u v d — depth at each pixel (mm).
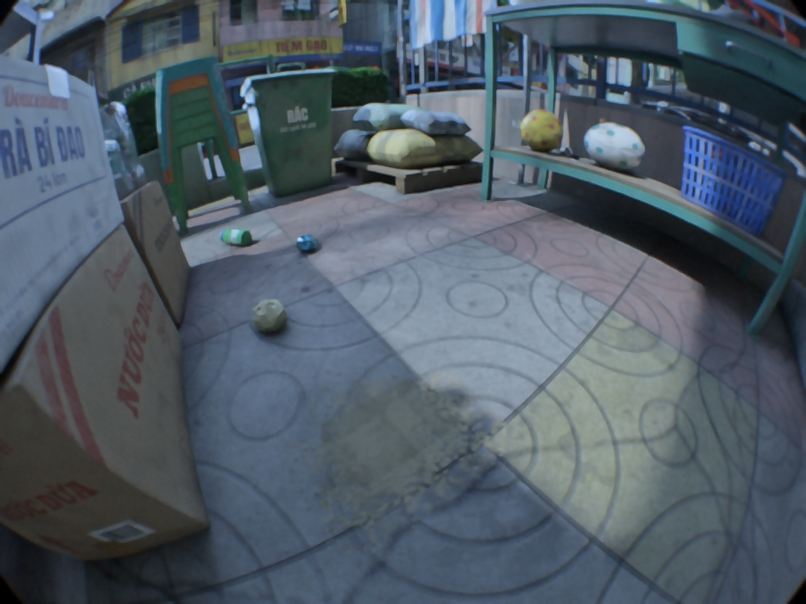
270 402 337
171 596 107
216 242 818
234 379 365
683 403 275
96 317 161
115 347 181
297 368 387
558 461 256
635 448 245
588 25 486
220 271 644
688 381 303
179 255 578
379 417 322
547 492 229
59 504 62
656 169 780
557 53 811
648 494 192
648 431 258
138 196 349
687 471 194
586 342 404
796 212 274
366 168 1264
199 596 121
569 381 346
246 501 224
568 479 236
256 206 1136
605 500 205
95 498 91
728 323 392
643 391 310
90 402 114
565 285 540
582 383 340
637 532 162
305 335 444
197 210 1268
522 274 578
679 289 516
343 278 584
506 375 366
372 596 157
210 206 1290
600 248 693
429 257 647
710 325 397
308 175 1246
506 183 1298
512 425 303
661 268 604
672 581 95
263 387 356
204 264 687
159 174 1129
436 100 1606
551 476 243
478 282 556
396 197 1072
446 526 214
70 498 72
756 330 330
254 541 189
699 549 107
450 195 1084
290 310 500
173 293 460
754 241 304
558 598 133
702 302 466
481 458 273
